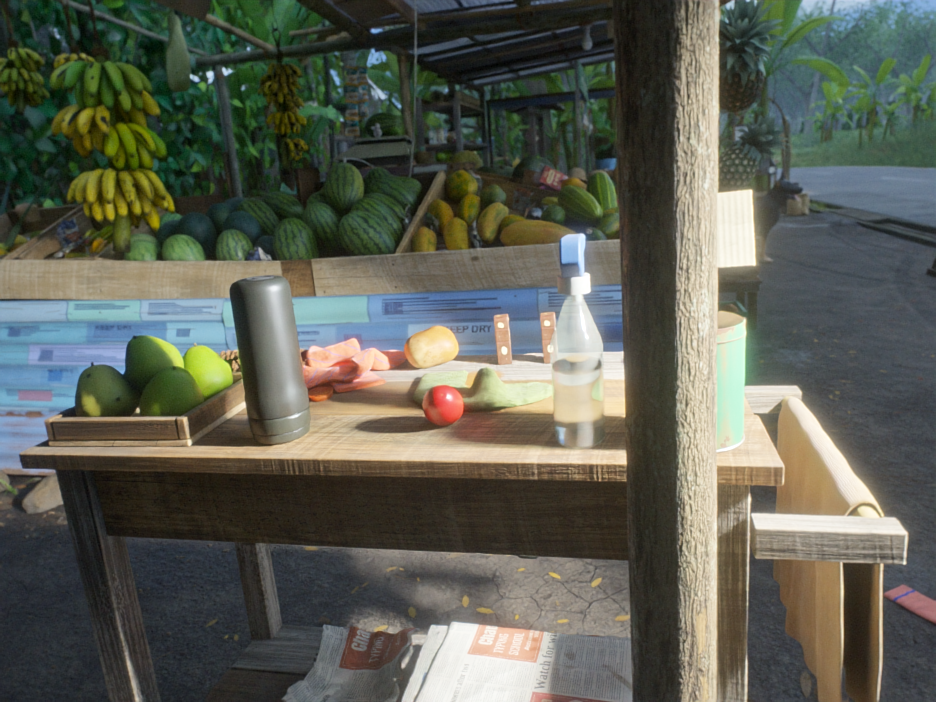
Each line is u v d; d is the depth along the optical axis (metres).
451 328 2.266
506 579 1.793
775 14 11.538
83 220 3.026
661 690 0.640
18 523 2.338
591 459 0.713
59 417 0.884
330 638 1.202
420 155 3.277
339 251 2.541
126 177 2.342
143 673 0.975
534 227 2.240
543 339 1.062
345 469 0.770
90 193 2.304
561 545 0.773
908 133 29.632
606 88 9.029
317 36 7.637
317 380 1.046
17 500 2.518
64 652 1.645
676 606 0.613
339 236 2.507
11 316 2.660
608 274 2.139
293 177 8.319
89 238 2.859
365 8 3.937
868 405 2.763
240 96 7.133
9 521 2.358
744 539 0.713
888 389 2.921
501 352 1.078
